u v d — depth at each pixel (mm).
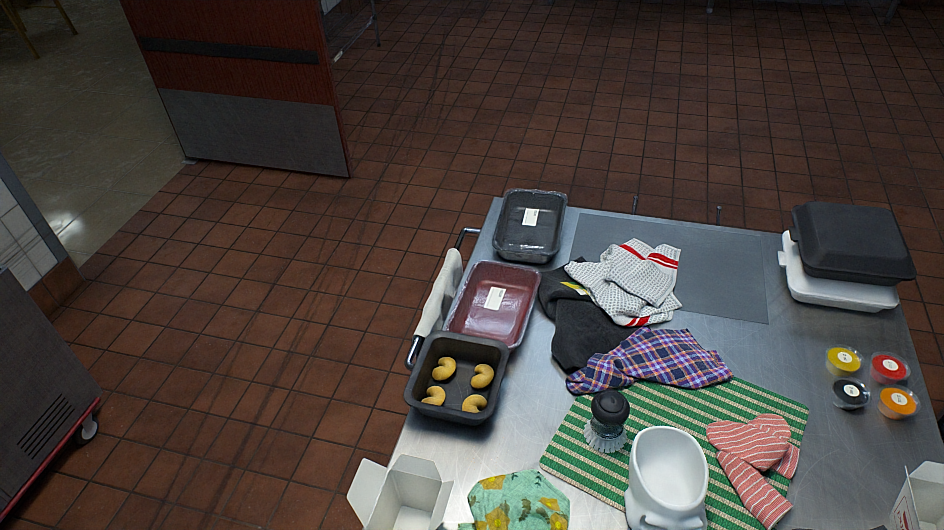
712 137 3290
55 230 2956
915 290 2442
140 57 4328
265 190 3117
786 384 1136
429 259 2695
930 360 2199
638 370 1139
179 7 2717
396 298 2533
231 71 2878
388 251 2744
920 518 944
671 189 2980
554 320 1273
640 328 1234
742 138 3271
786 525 952
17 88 4062
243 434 2102
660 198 2933
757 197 2907
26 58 4398
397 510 986
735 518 958
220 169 3272
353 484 876
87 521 1903
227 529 1866
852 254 1169
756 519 956
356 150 3348
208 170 3270
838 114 3401
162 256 2785
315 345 2371
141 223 2966
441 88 3812
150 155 3401
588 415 1102
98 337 2449
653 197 2941
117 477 2006
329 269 2676
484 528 948
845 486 992
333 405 2171
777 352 1190
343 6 4565
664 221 1484
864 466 1015
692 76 3784
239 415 2157
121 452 2072
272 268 2696
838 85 3629
